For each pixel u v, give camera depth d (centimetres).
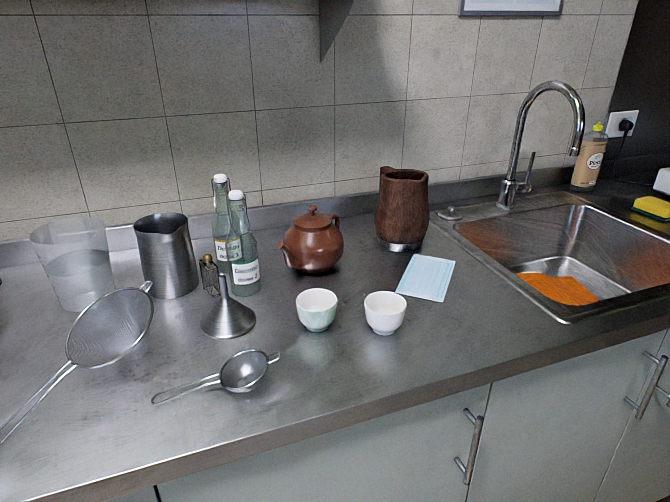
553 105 134.7
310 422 62.7
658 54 139.7
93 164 98.0
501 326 80.7
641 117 149.0
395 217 100.8
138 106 96.2
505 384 78.9
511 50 121.6
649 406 103.2
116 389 67.2
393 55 110.8
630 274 120.5
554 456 97.6
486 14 113.7
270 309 85.3
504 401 81.2
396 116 118.3
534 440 91.4
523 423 86.9
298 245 91.9
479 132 129.6
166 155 102.5
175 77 96.2
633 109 146.2
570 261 136.4
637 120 149.0
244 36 97.4
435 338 77.8
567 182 148.1
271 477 68.0
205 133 103.4
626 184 147.9
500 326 80.7
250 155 109.3
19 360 72.8
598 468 108.4
